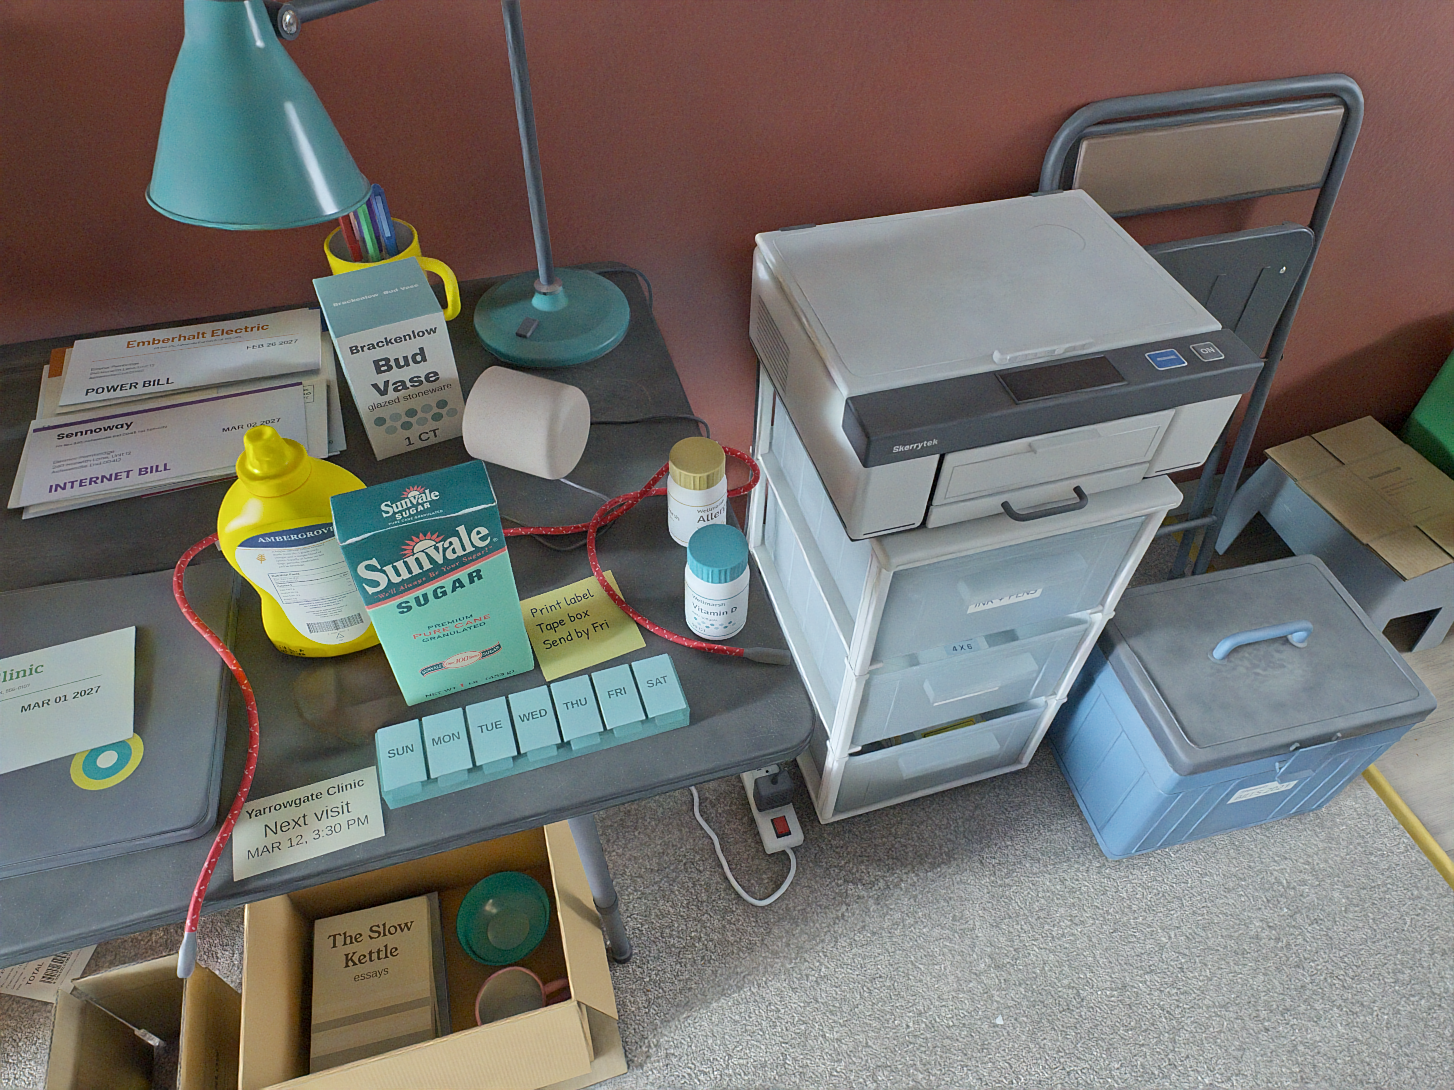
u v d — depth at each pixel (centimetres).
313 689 67.3
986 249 100.7
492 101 90.7
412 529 54.7
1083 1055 120.8
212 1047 103.9
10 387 86.8
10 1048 117.3
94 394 84.2
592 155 97.5
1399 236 143.9
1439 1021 124.9
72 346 89.0
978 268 98.4
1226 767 118.1
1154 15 104.6
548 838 111.3
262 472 57.0
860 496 87.1
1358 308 154.0
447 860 123.6
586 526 77.3
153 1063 116.7
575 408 77.8
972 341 90.3
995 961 127.9
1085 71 107.2
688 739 65.8
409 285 77.1
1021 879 135.4
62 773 60.1
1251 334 134.6
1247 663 124.6
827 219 111.6
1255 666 124.3
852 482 87.4
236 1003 113.0
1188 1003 125.3
